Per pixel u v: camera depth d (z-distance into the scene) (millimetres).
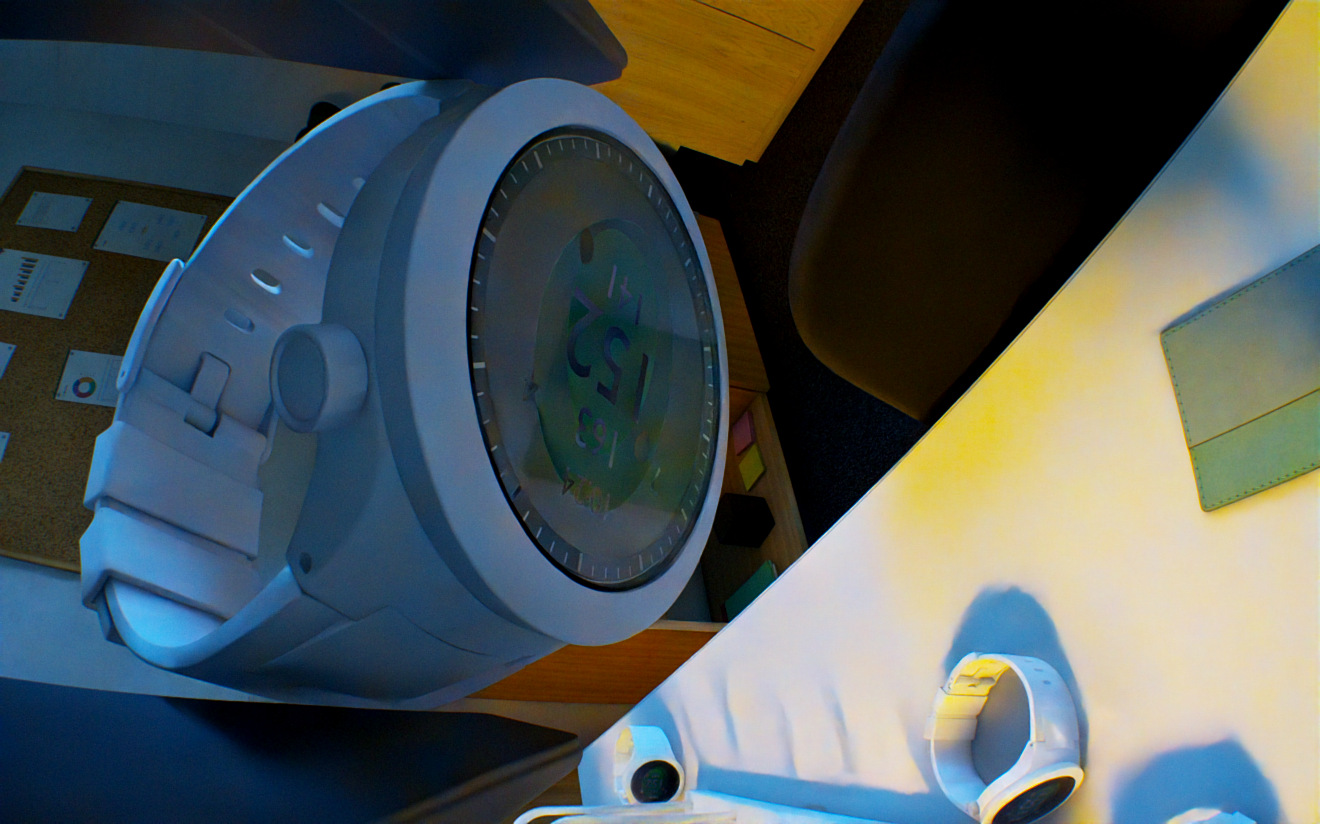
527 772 60
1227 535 239
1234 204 248
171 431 92
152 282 1685
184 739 52
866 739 401
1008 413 355
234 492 99
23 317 1435
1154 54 294
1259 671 214
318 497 51
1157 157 327
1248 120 240
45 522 1227
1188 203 270
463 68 74
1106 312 308
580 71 75
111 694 58
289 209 98
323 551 51
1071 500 313
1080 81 314
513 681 1424
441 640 58
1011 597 334
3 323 1395
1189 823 215
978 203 360
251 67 1989
